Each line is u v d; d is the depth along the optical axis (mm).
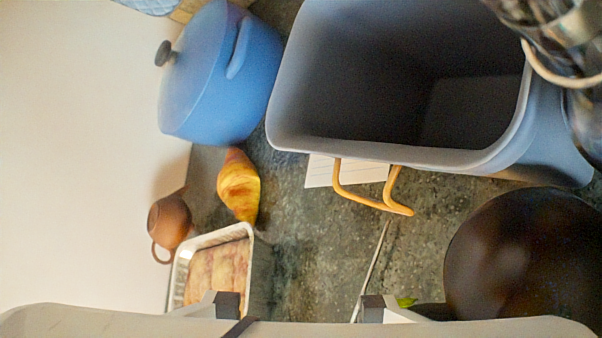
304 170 557
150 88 845
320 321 458
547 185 311
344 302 440
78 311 148
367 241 441
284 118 357
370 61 388
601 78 100
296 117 360
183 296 655
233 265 563
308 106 364
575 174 261
